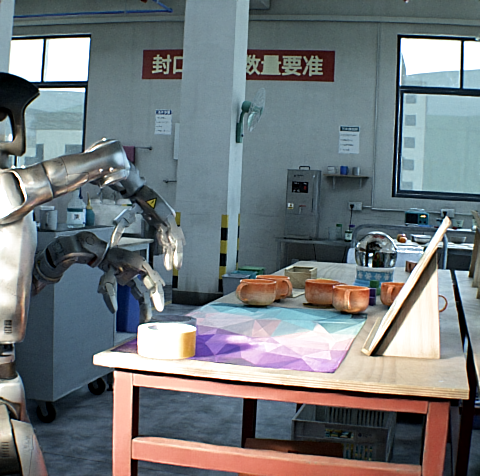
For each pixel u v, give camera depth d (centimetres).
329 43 921.0
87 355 403.1
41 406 373.2
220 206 769.0
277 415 410.7
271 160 943.5
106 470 316.2
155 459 157.2
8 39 350.8
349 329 198.6
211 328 192.0
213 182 769.4
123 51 979.4
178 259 155.2
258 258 952.6
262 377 148.3
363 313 225.9
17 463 135.2
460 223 866.5
